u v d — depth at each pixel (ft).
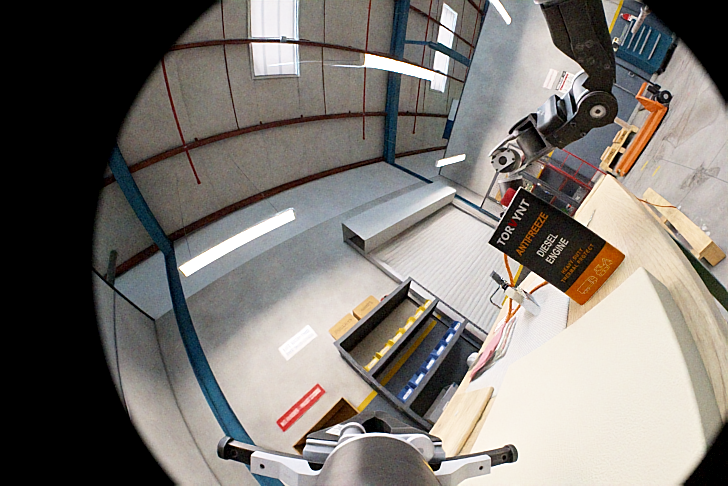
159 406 2.750
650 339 0.297
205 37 3.964
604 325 0.485
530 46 9.637
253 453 0.203
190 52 3.875
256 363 5.630
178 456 2.205
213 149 7.655
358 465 0.168
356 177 16.130
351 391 6.032
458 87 22.798
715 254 1.697
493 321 9.079
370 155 18.327
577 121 0.733
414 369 7.086
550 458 0.327
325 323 7.456
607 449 0.227
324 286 8.577
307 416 5.084
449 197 14.880
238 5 3.960
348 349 6.981
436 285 9.957
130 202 4.327
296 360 6.190
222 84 6.076
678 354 0.214
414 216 12.015
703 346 0.228
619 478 0.165
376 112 15.946
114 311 2.674
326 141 13.749
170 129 5.134
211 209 9.116
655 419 0.185
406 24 10.972
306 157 13.213
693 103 2.937
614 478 0.172
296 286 8.191
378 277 9.644
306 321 7.284
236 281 7.421
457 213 15.359
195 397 4.008
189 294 6.175
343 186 14.707
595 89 0.571
